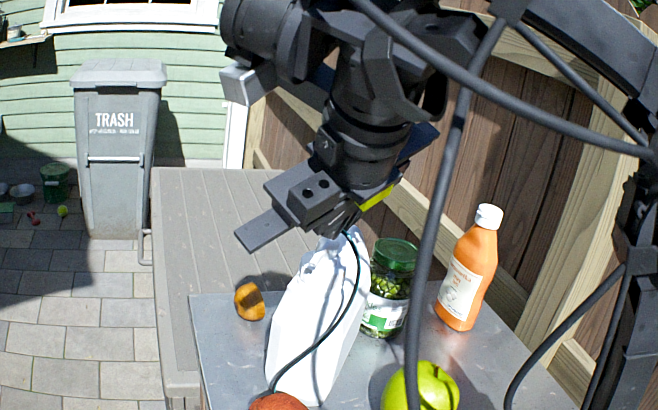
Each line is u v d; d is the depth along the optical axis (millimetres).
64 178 2569
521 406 587
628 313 262
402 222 1405
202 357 602
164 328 1033
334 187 319
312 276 479
